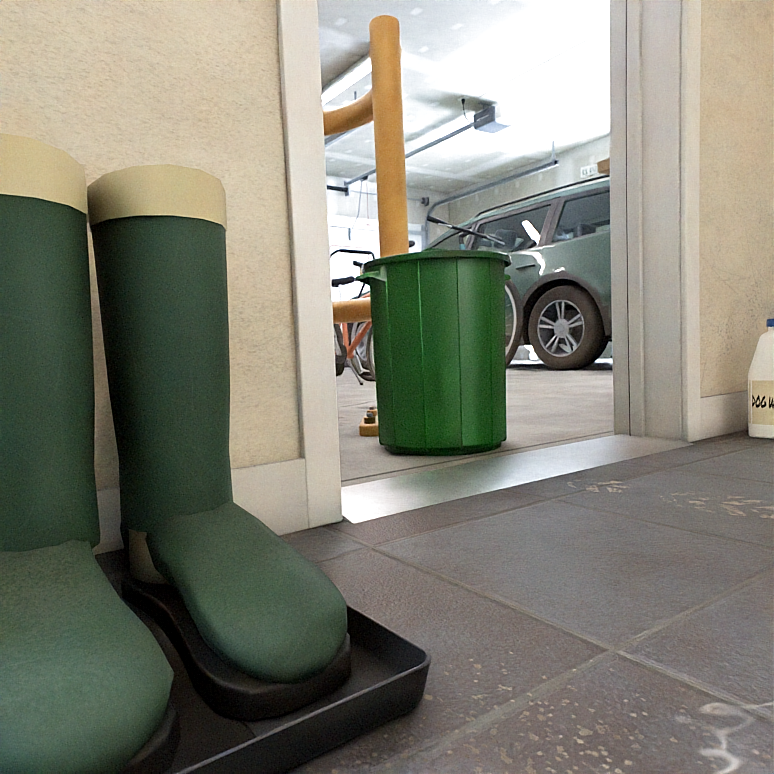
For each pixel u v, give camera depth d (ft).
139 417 1.644
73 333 1.469
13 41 1.934
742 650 1.432
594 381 11.079
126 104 2.122
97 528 1.581
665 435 4.332
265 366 2.439
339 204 28.506
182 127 2.231
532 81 19.189
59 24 2.004
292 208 2.445
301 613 1.299
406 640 1.324
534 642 1.496
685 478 3.168
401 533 2.413
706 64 4.295
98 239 1.658
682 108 4.113
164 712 1.064
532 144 25.131
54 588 1.302
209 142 2.289
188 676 1.386
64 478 1.466
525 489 3.058
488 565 2.024
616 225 4.528
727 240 4.544
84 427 1.521
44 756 0.953
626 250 4.476
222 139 2.318
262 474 2.400
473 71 18.293
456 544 2.251
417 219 31.205
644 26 4.273
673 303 4.220
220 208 1.705
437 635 1.550
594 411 6.339
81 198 1.514
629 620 1.596
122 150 2.116
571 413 6.246
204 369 1.662
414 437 4.090
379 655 1.391
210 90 2.288
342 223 28.432
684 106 4.102
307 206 2.480
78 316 1.491
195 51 2.254
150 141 2.169
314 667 1.250
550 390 9.408
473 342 4.024
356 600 1.786
